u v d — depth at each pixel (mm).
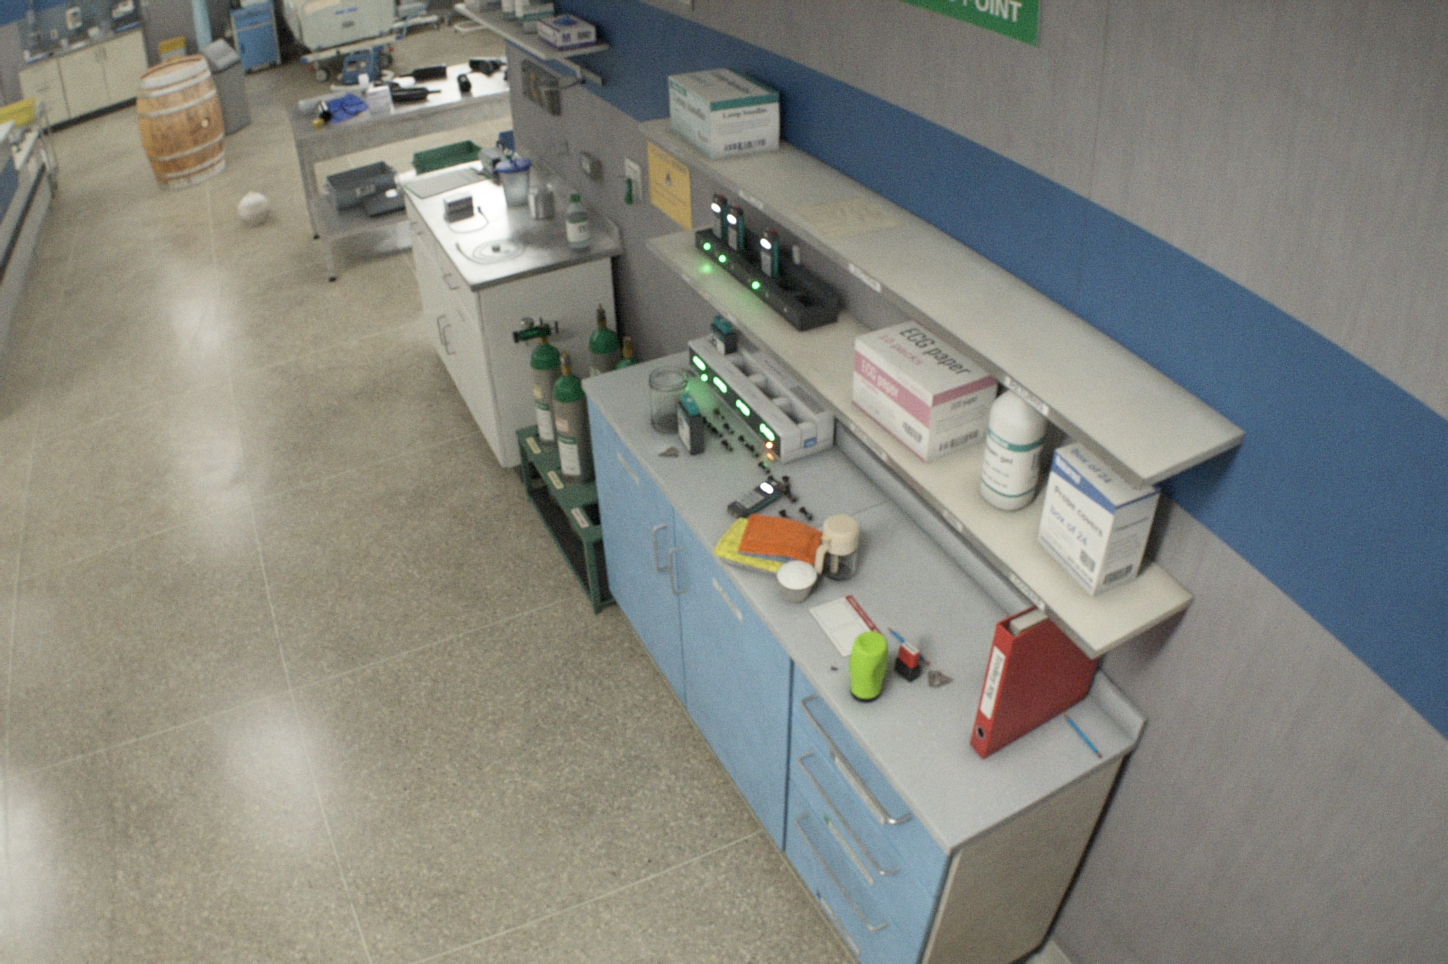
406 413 4492
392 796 2879
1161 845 1854
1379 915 1321
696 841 2752
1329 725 1386
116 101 9732
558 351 3533
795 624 2144
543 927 2537
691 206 3042
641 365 2974
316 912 2548
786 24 2247
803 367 2225
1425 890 1222
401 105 5378
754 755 2544
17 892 2488
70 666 3271
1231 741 1611
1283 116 1177
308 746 3024
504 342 3675
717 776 2930
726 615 2423
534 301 3642
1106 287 1622
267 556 3750
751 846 2732
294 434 4402
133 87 9751
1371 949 1343
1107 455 1400
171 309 5521
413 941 2491
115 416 4615
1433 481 1118
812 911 2557
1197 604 1623
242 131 8357
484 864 2696
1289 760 1483
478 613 3491
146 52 9799
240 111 8348
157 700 3158
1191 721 1701
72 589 3605
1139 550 1621
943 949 1986
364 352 4948
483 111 5492
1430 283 1044
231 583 3630
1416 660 1200
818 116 2262
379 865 2684
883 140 2068
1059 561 1704
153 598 3565
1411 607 1195
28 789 2812
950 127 1857
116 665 3283
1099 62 1457
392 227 6193
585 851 2732
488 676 3261
